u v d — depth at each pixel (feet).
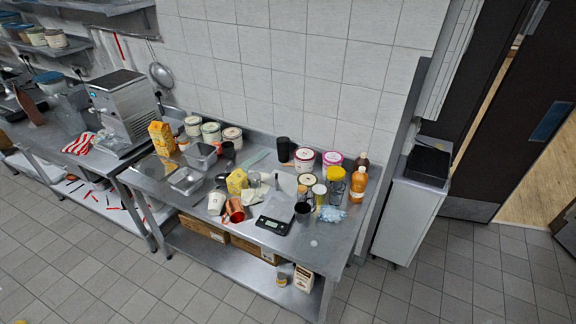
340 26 4.009
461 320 6.119
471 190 7.486
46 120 6.971
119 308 6.319
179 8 5.124
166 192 5.003
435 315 6.200
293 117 5.373
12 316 6.186
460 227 8.081
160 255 7.372
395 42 3.801
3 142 9.858
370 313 6.233
